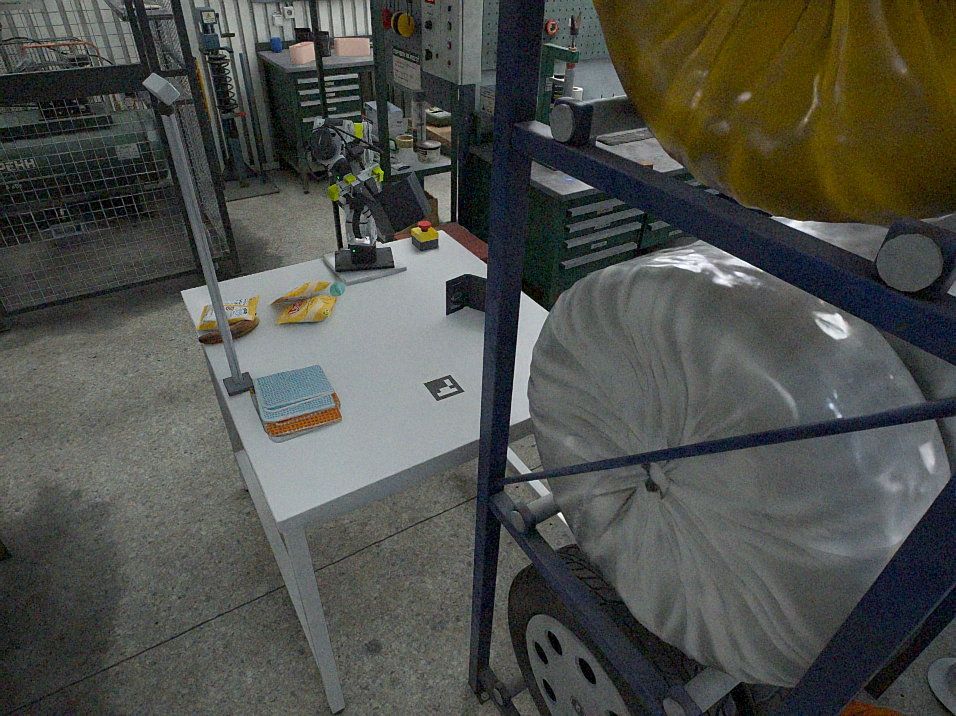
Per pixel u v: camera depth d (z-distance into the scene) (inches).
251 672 66.33
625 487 35.86
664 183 22.71
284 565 67.73
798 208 21.01
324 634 53.71
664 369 29.31
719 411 27.30
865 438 22.59
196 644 68.72
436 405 53.02
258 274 71.42
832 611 24.35
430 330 62.56
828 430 19.80
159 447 93.86
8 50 147.01
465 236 110.26
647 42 23.79
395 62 118.23
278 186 184.26
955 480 16.33
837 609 24.16
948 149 16.34
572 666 47.73
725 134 21.98
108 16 153.92
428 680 66.11
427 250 77.46
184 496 86.13
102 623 70.44
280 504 43.78
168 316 124.15
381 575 76.56
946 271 15.37
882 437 22.96
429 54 101.02
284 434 49.27
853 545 22.79
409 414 51.99
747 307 25.02
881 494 22.37
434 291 69.06
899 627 19.08
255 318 61.93
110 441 94.66
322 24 181.86
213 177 125.26
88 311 125.06
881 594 19.30
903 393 24.17
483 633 57.68
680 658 41.62
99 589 73.97
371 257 71.76
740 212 20.59
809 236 19.13
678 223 22.08
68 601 72.56
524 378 56.39
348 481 45.70
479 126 107.40
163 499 85.59
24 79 100.89
